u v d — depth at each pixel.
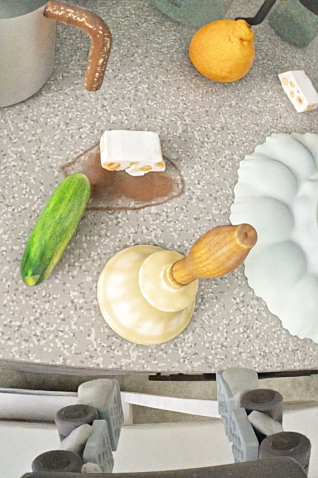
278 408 0.111
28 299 0.320
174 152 0.404
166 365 0.339
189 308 0.349
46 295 0.326
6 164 0.346
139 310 0.313
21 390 0.977
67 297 0.331
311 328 0.381
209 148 0.419
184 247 0.377
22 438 0.253
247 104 0.456
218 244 0.218
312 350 0.388
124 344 0.334
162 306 0.297
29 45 0.308
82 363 0.318
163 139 0.404
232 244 0.212
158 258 0.305
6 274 0.320
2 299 0.313
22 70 0.329
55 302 0.326
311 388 1.390
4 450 0.246
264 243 0.391
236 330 0.369
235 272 0.386
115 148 0.358
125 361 0.330
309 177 0.428
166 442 0.284
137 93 0.412
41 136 0.365
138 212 0.373
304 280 0.386
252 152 0.436
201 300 0.367
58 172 0.360
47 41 0.327
